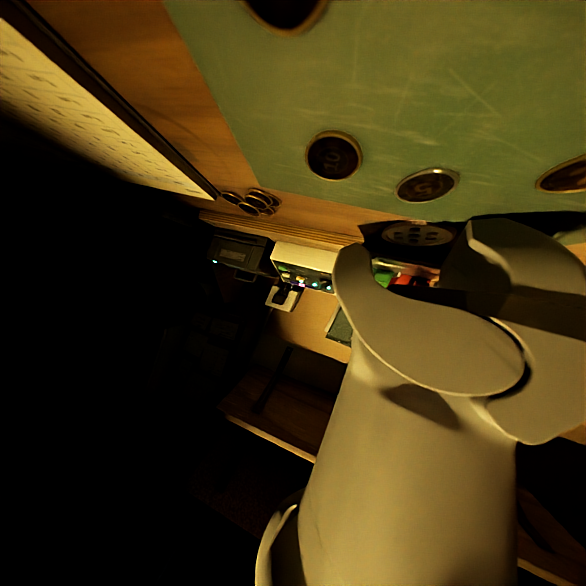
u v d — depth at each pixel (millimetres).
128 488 589
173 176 122
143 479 621
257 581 66
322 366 483
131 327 543
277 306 456
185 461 638
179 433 637
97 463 632
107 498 556
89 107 73
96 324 716
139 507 554
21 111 88
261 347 528
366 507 51
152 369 535
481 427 51
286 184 103
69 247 687
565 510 368
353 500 53
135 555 468
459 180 68
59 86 65
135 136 86
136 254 634
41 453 621
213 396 572
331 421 80
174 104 68
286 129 65
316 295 474
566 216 73
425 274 205
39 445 866
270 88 51
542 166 54
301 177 93
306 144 69
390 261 183
